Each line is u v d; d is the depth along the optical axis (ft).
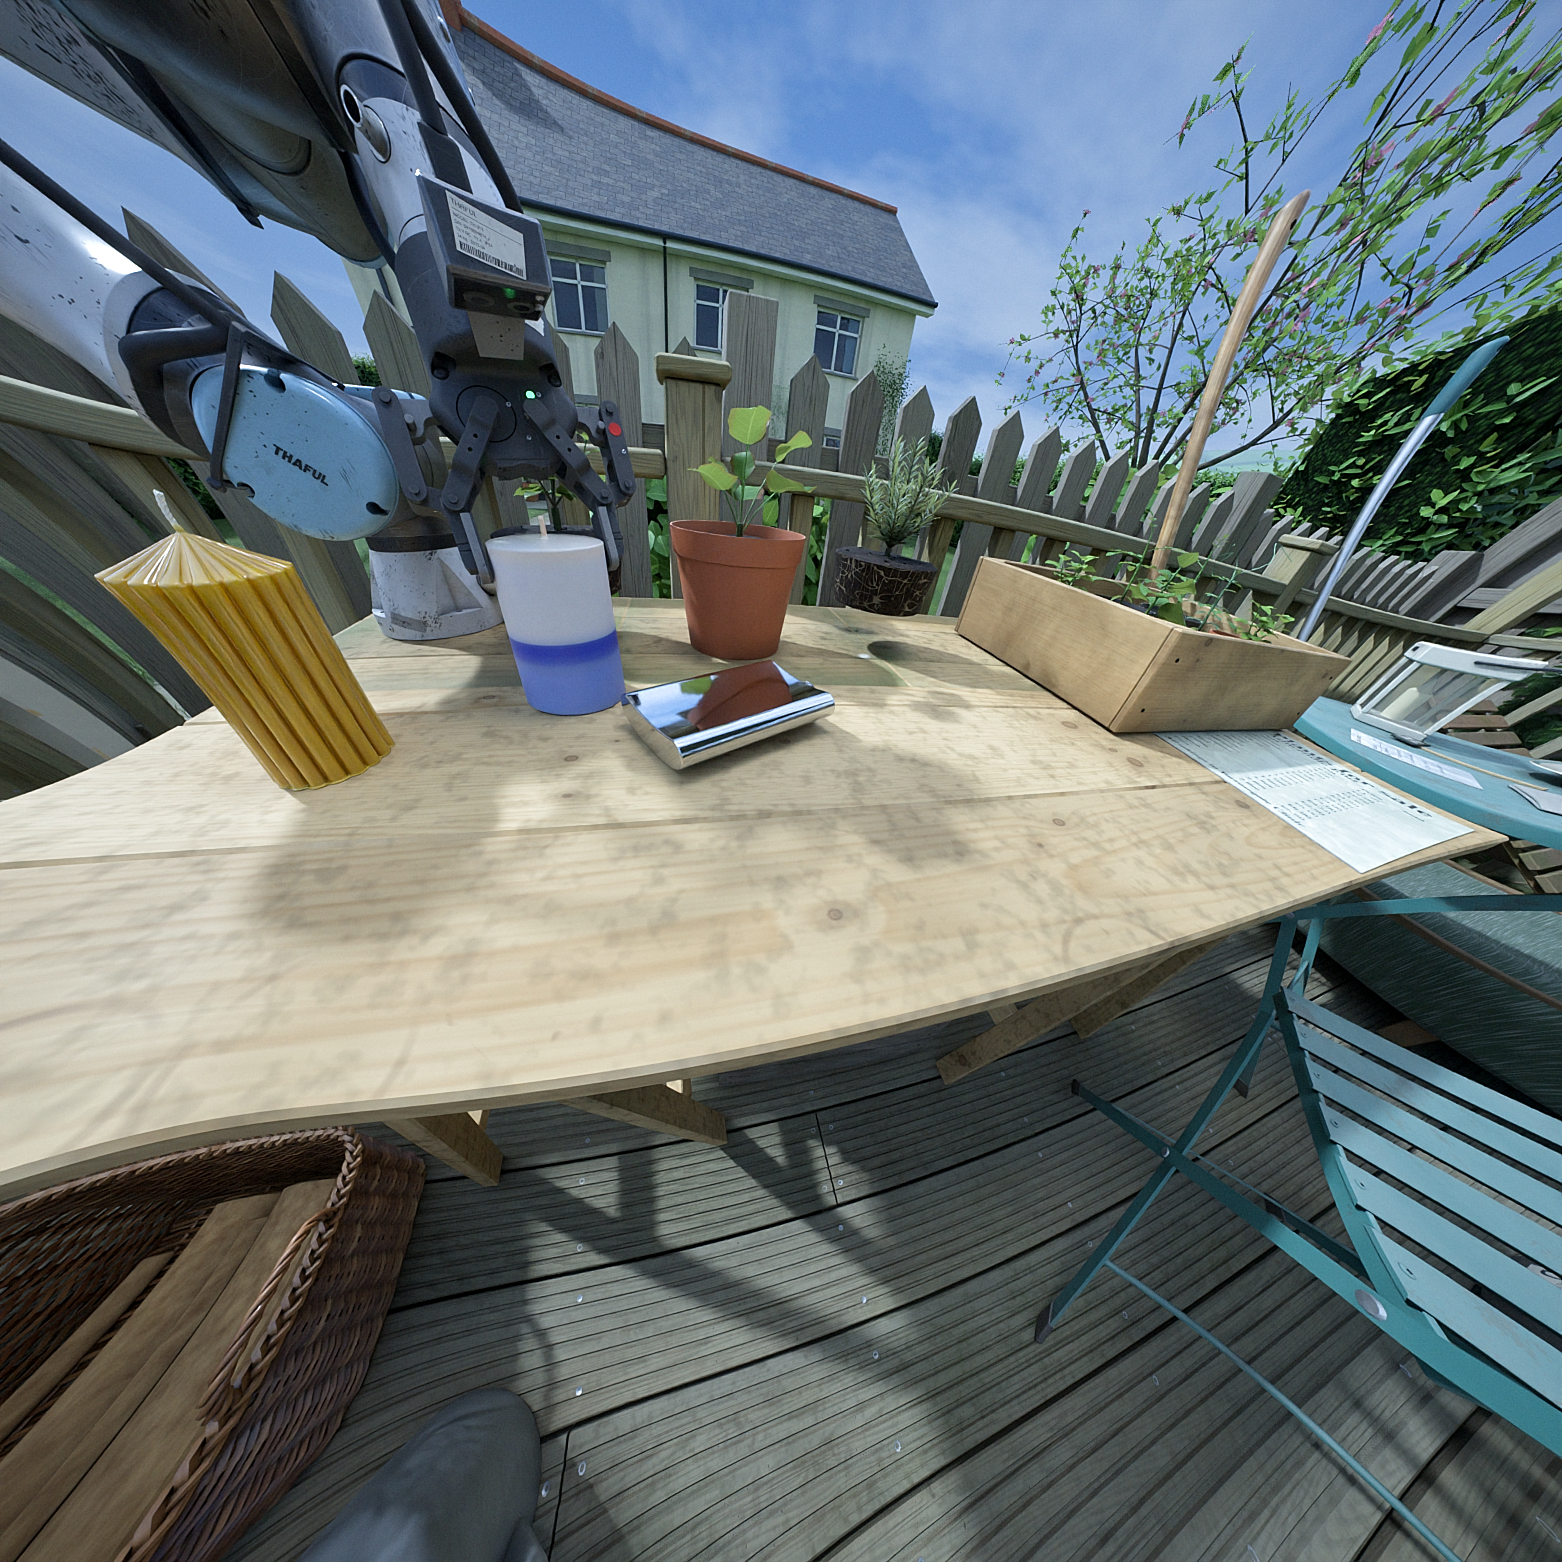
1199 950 1.726
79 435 1.163
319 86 0.516
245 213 0.698
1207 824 0.920
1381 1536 1.373
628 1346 1.458
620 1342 1.460
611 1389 1.361
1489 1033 2.375
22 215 0.517
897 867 0.697
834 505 2.780
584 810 0.715
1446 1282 0.863
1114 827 0.862
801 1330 1.554
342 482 0.708
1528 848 3.917
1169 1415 1.432
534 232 0.457
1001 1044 2.121
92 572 1.397
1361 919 2.913
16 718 1.460
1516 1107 1.207
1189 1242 1.855
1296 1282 1.756
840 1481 1.256
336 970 0.443
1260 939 3.622
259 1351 1.016
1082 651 1.311
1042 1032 1.932
